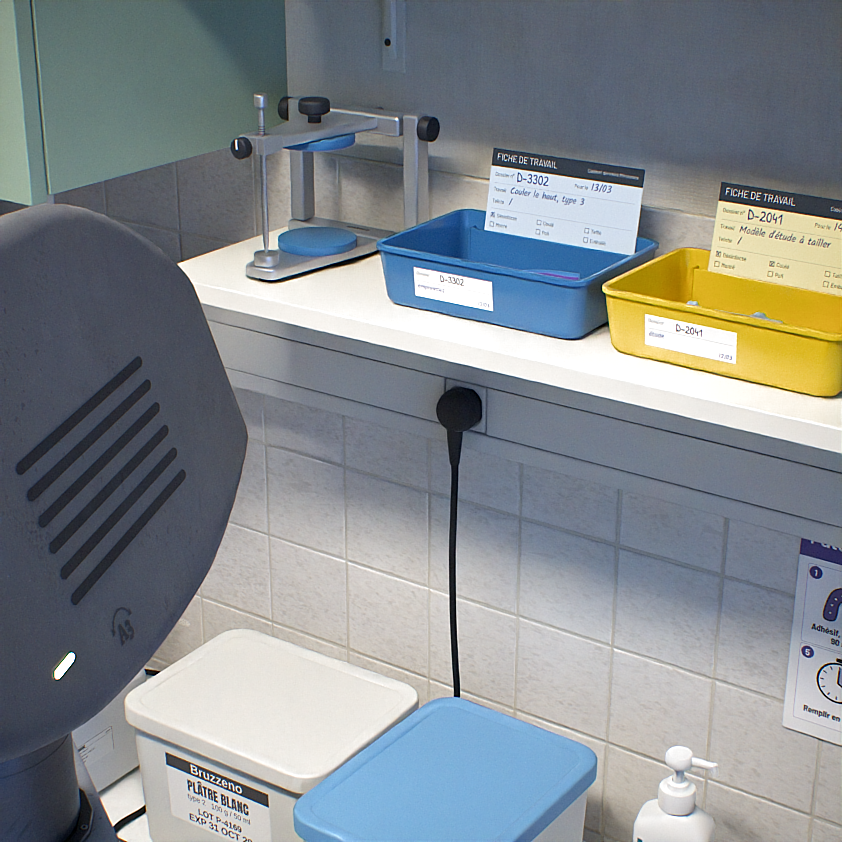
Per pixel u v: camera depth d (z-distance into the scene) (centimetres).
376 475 166.8
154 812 162.9
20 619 42.2
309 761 150.3
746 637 147.3
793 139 130.4
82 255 49.5
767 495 135.6
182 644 193.1
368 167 154.5
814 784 148.4
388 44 148.0
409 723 155.9
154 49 141.6
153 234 173.8
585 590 156.1
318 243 143.8
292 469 173.3
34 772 51.3
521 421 147.7
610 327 123.3
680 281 132.4
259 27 152.5
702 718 153.1
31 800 51.6
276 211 162.9
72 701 43.7
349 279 141.3
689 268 132.4
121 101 139.6
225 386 57.5
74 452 46.5
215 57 148.3
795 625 143.7
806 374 114.7
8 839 51.5
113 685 45.9
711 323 117.6
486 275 127.7
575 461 145.6
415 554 167.1
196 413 54.8
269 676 164.3
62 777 52.7
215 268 144.2
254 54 152.7
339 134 140.9
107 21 136.2
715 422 115.4
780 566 142.9
